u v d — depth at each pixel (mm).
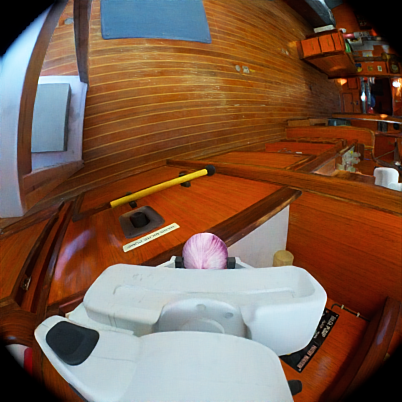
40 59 105
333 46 1271
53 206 680
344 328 293
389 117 1769
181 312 95
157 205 474
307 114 2113
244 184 510
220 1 949
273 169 469
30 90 108
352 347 233
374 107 3286
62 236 374
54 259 277
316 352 268
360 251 297
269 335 86
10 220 617
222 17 1021
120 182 828
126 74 826
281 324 85
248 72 1335
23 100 96
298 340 86
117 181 873
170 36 876
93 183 895
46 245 348
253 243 391
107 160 912
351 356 213
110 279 129
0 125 83
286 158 782
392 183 539
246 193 443
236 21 1103
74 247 325
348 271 333
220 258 197
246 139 1500
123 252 288
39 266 263
